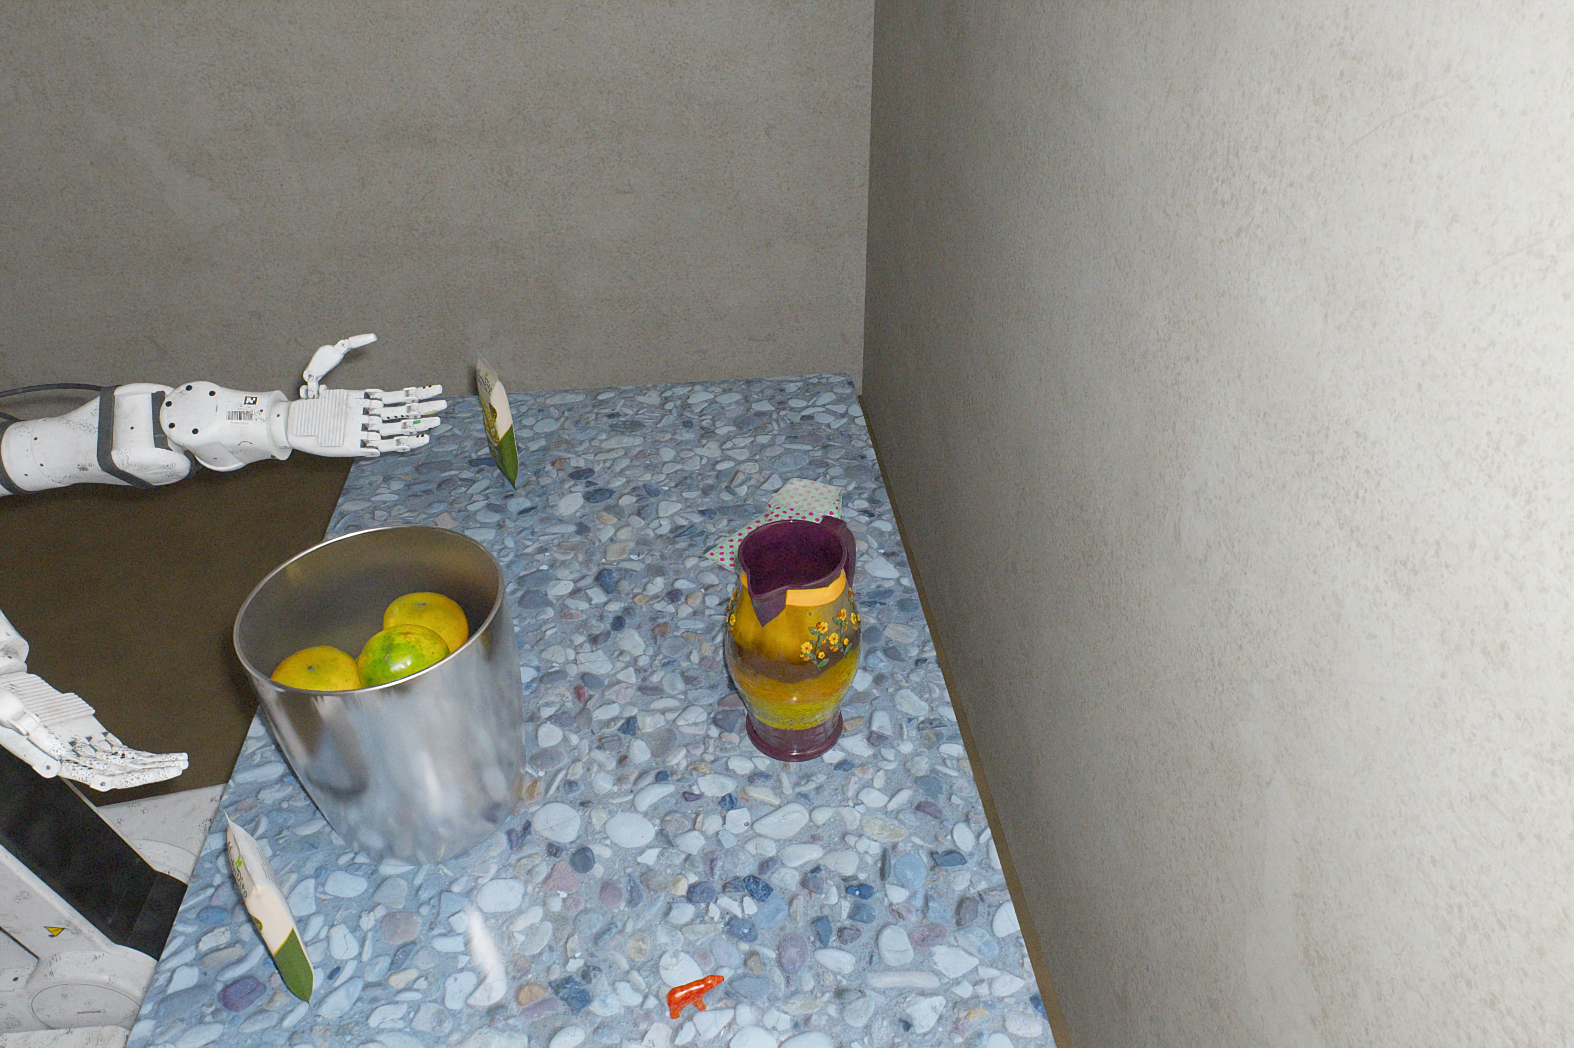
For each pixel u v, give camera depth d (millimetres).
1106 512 1375
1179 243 1119
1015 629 1822
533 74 2633
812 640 1023
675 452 1610
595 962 956
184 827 1564
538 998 930
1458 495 736
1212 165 1038
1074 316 1436
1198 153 1064
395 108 2645
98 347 2922
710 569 1390
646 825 1073
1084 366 1413
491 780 1014
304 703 878
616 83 2666
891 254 2646
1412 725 803
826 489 1510
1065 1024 1707
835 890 1012
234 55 2537
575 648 1276
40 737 823
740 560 1020
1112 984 1483
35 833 1244
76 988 1299
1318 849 943
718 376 3179
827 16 2628
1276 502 969
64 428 1213
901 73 2380
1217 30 1010
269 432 1221
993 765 2036
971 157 1873
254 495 2888
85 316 2867
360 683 986
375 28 2536
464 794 993
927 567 2500
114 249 2772
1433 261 743
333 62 2569
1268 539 987
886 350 2808
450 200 2791
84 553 2697
